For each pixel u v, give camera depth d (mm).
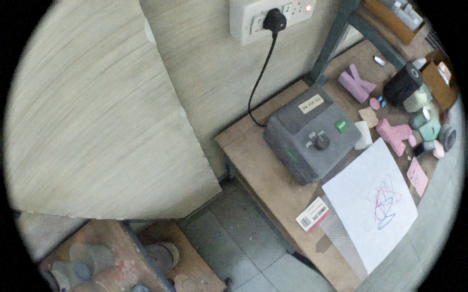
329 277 513
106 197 338
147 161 346
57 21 79
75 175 224
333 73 741
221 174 1299
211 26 290
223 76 437
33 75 91
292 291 1161
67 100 139
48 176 179
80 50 114
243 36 300
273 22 282
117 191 353
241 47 386
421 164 622
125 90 188
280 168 625
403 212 563
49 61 97
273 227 1182
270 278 1200
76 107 153
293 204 591
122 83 177
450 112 718
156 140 312
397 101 665
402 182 601
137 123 246
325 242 552
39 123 126
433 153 625
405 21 326
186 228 1310
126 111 214
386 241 534
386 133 625
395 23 345
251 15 267
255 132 660
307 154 476
